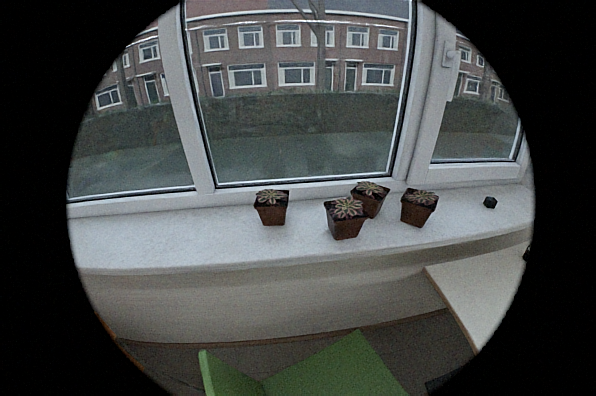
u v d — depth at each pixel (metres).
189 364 0.964
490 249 0.868
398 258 0.791
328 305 0.918
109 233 0.540
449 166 0.657
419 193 0.541
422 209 0.503
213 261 0.459
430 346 1.014
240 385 0.416
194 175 0.586
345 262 0.763
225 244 0.507
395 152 0.653
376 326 1.105
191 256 0.472
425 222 0.526
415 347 1.021
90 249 0.479
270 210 0.527
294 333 1.041
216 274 0.720
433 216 0.585
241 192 0.636
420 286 0.939
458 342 1.003
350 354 0.647
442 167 0.650
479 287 0.537
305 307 0.905
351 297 0.904
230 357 1.013
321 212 0.616
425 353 0.985
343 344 0.678
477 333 0.422
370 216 0.577
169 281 0.717
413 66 0.510
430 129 0.568
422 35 0.448
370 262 0.782
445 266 0.616
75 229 0.549
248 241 0.515
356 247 0.489
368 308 0.984
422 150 0.603
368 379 0.576
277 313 0.908
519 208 0.602
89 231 0.545
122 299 0.758
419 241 0.500
